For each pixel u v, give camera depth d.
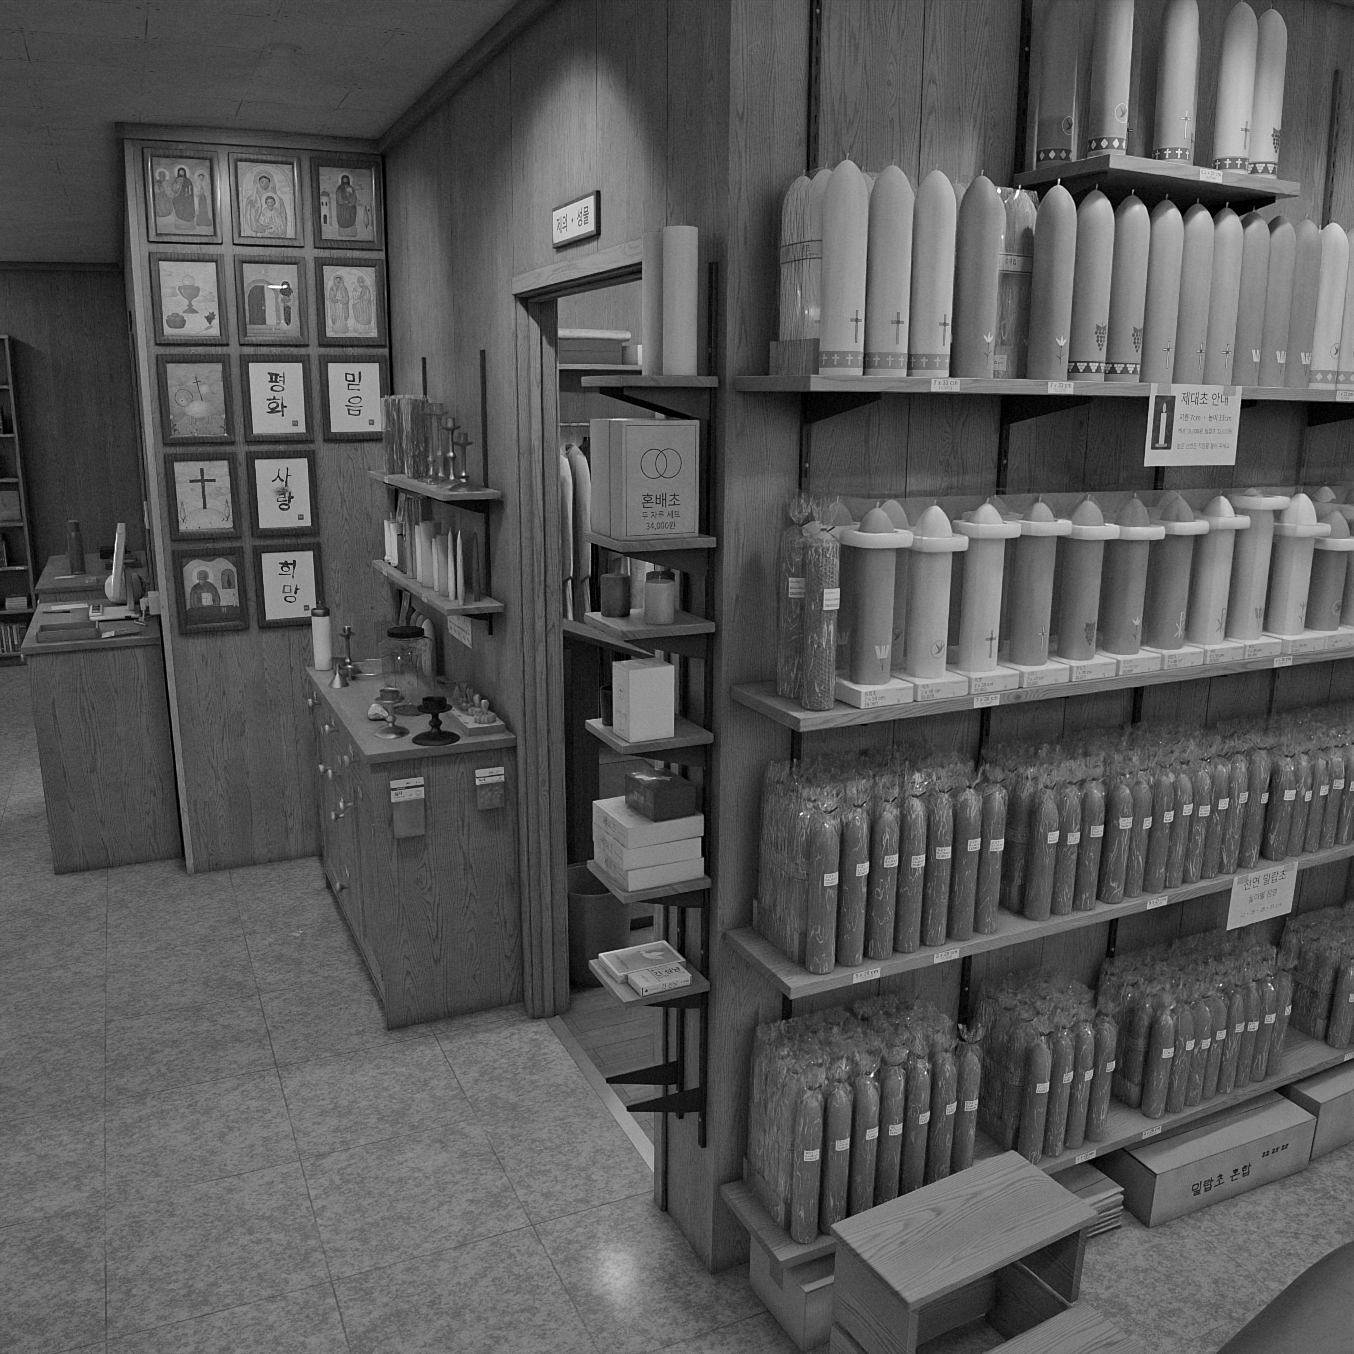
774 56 1.927
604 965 2.340
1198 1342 2.242
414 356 4.087
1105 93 1.966
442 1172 2.779
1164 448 2.136
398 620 4.648
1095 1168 2.650
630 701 2.090
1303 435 2.655
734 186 1.947
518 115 2.869
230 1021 3.446
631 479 2.001
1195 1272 2.434
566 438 6.183
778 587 2.152
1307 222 2.226
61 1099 3.032
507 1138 2.914
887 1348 1.936
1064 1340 2.011
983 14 2.076
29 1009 3.483
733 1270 2.463
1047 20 2.049
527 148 2.830
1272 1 2.360
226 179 4.041
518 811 3.427
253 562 4.366
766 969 2.112
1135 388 2.076
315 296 4.254
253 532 4.326
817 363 1.901
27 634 4.482
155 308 4.021
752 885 2.272
